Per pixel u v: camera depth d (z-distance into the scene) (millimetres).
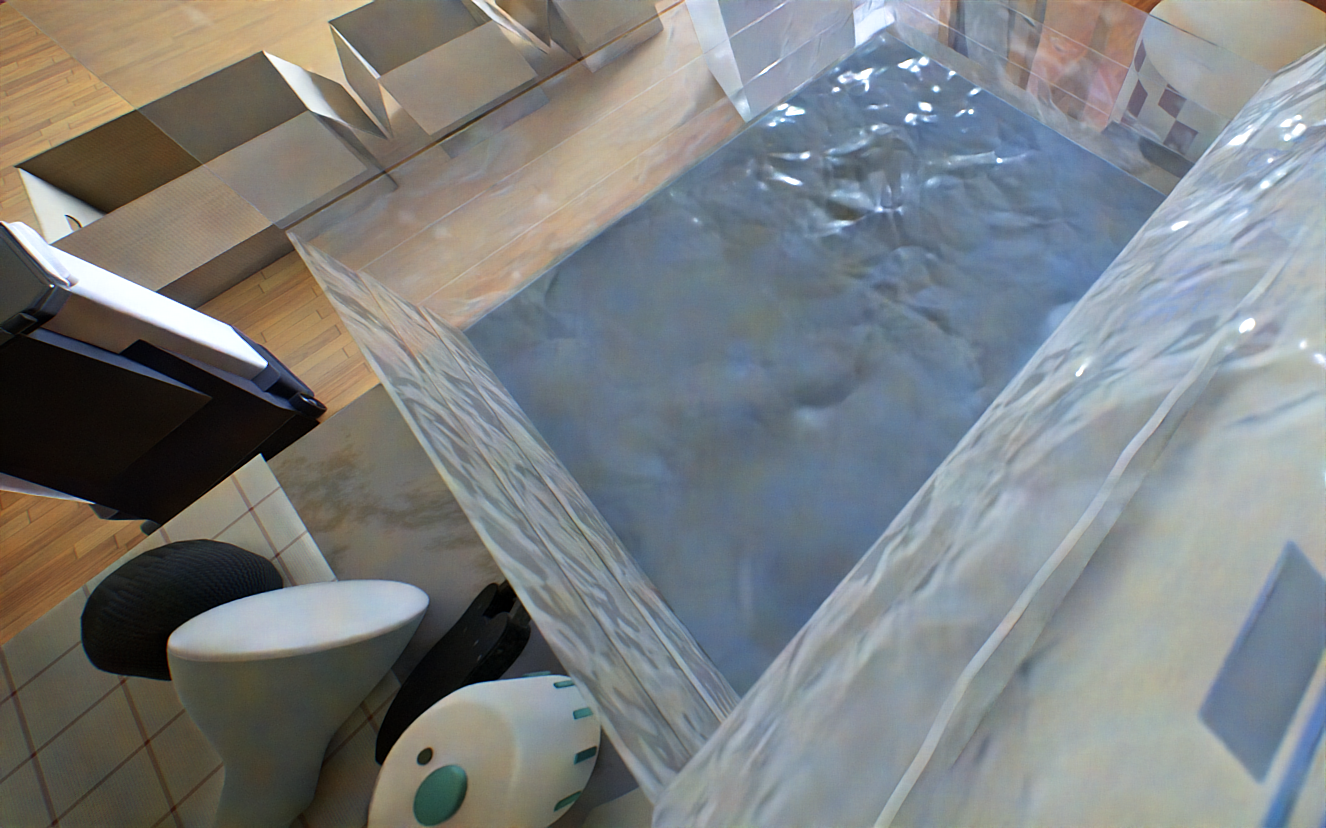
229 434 1205
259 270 1550
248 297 1512
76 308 1008
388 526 390
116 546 1207
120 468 1103
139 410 1089
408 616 323
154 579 328
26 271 954
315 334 1452
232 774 288
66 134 1833
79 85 1952
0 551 1206
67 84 1956
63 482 1058
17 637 360
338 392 1372
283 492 402
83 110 1889
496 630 315
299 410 1288
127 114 1446
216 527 391
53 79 1971
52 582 1174
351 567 377
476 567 376
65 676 349
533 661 349
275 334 1455
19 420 963
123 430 1082
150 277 1324
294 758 296
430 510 395
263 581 352
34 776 325
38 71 1994
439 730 251
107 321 1048
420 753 246
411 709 308
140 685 346
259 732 281
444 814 233
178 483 1163
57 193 1409
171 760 328
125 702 342
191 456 1171
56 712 340
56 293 947
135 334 1088
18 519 1238
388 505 397
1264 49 933
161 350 1118
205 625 287
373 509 396
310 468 411
